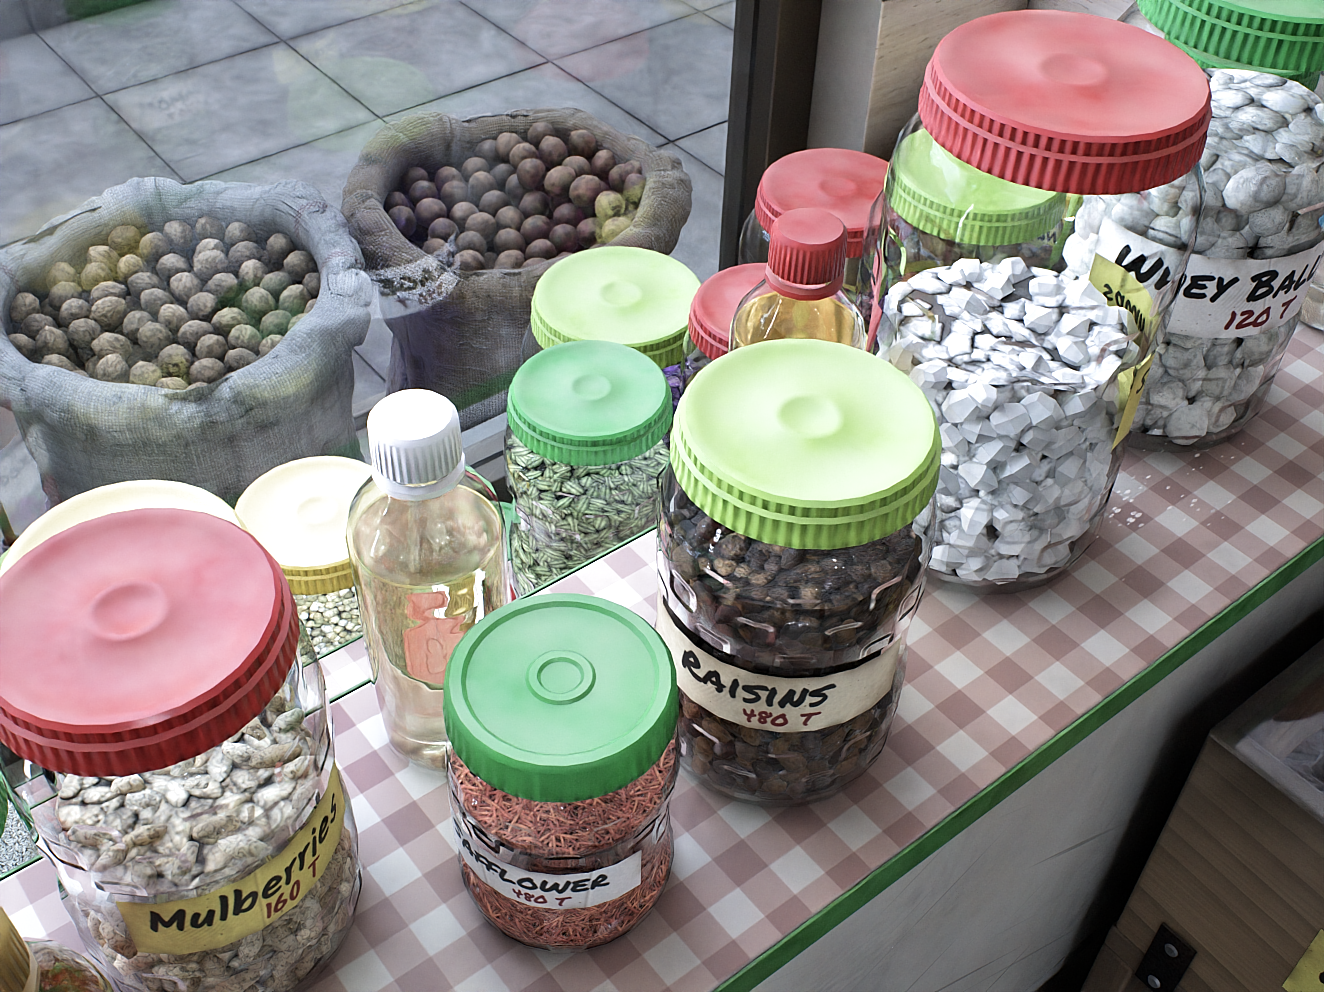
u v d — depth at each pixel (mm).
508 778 408
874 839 509
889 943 611
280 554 798
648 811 438
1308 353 721
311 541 806
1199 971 742
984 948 722
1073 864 739
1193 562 612
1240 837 675
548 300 899
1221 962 725
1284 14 523
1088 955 1007
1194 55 881
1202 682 694
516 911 463
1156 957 763
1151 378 635
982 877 644
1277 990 699
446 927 481
